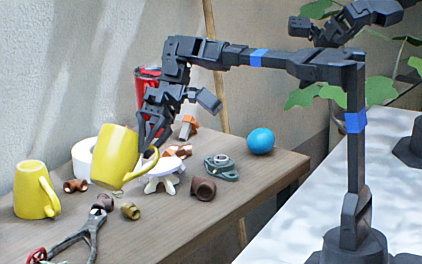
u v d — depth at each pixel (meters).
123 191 2.353
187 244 2.175
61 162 2.506
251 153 2.534
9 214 2.264
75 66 2.451
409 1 2.315
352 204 1.965
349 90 1.873
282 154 2.530
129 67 2.618
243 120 3.137
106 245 2.150
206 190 2.321
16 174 2.215
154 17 2.644
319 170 2.496
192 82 2.862
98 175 1.955
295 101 2.964
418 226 2.260
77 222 2.234
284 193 2.540
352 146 1.928
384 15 2.288
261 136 2.491
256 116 3.193
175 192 2.356
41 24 2.319
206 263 3.195
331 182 2.441
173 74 1.973
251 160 2.501
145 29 2.628
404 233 2.233
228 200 2.323
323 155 3.640
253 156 2.520
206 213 2.270
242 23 2.984
